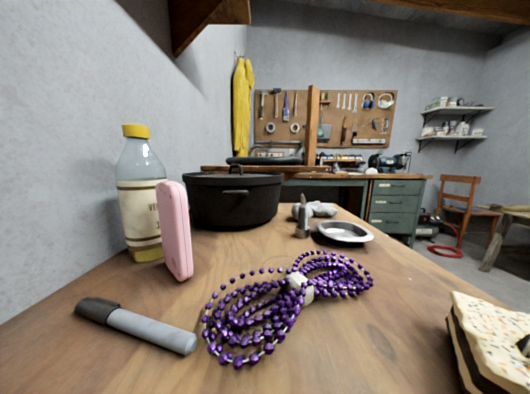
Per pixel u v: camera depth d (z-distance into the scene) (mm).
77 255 216
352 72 2076
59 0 195
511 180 1812
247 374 118
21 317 160
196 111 581
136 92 312
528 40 1703
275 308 151
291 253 277
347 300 182
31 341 138
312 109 626
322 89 2118
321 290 176
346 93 2102
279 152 2271
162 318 160
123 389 110
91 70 231
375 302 180
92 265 235
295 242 315
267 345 118
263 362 125
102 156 248
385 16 1946
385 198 1757
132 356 128
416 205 1770
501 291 1317
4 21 154
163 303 177
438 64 2050
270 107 2143
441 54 2028
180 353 127
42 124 181
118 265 241
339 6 1903
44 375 117
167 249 220
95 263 239
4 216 155
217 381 114
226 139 1027
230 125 1139
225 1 408
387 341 141
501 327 113
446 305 177
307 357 129
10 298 159
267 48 2032
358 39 2004
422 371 120
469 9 1602
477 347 102
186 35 418
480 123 2078
